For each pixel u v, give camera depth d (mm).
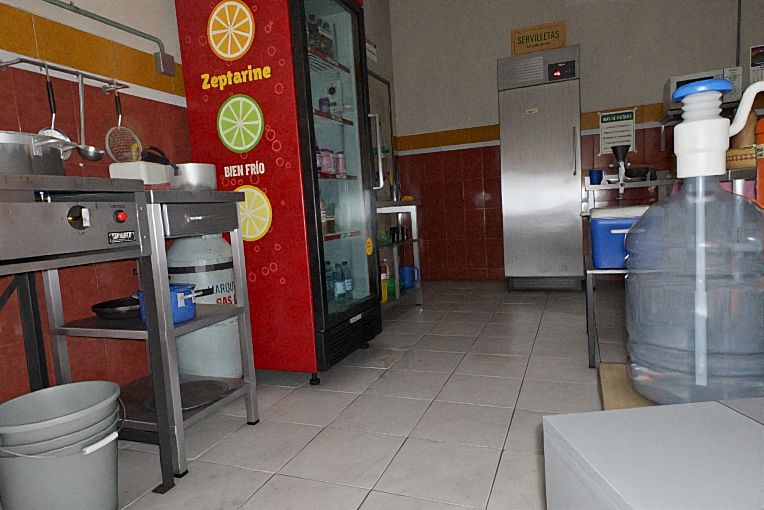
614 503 476
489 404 1928
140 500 1433
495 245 4888
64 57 1825
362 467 1522
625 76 4313
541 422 1750
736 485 471
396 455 1580
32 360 1640
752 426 582
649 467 507
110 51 2001
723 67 4055
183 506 1386
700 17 4074
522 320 3227
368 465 1531
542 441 1615
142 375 2101
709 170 933
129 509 1393
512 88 4044
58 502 1230
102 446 1280
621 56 4308
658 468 504
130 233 1359
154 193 1437
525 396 1986
